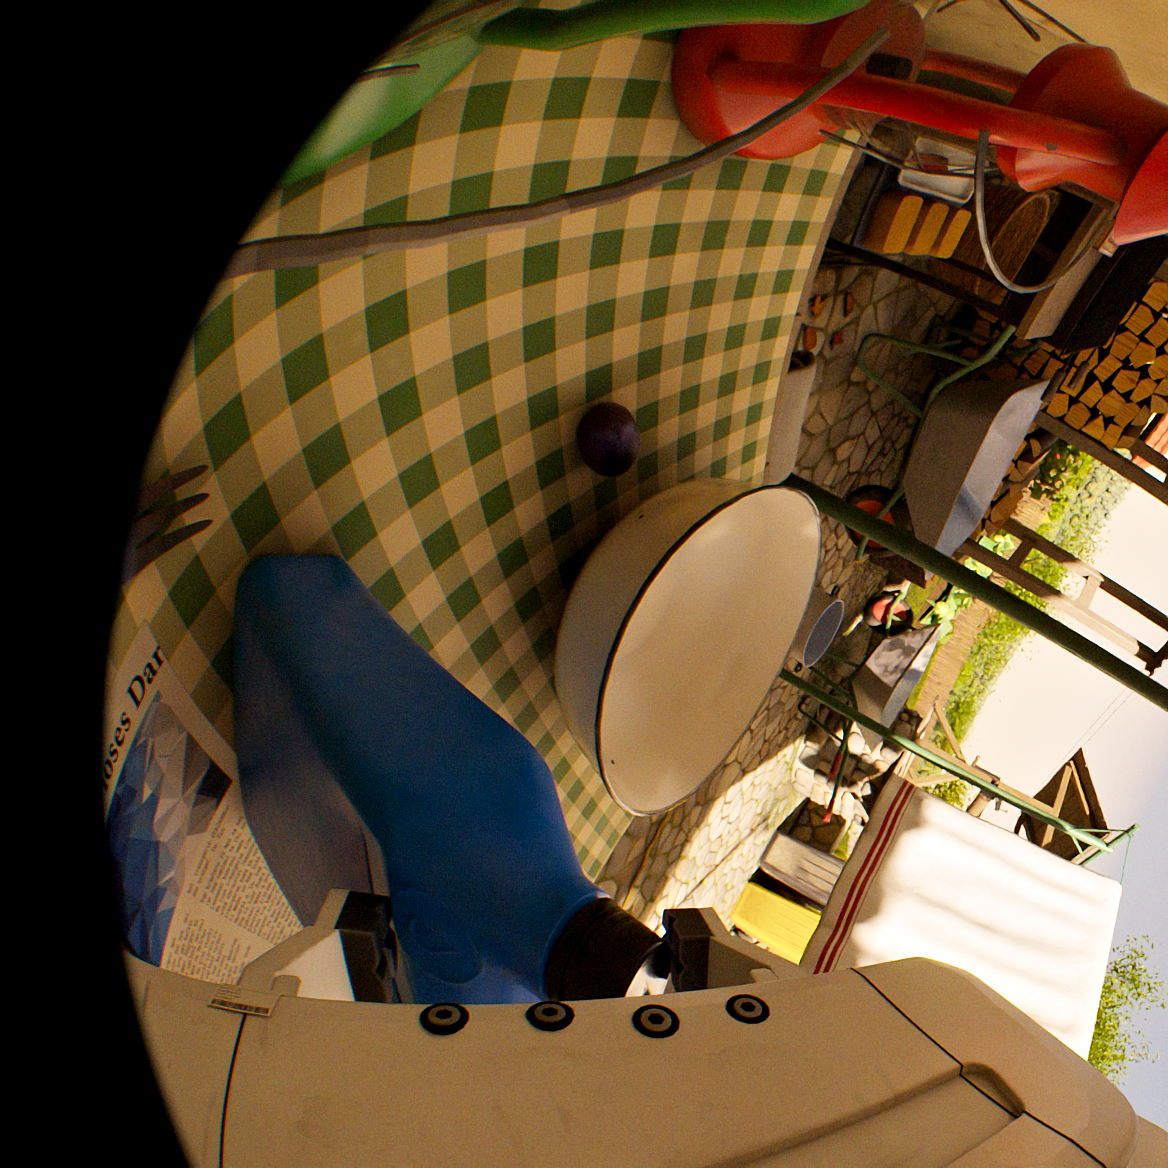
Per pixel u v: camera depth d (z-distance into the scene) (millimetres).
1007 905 1793
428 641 82
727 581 324
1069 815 4529
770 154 86
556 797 75
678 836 1772
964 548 2547
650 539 163
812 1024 72
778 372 255
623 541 159
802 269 194
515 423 84
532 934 52
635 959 67
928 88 54
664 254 99
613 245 70
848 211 669
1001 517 2470
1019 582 2667
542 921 54
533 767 69
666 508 173
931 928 1574
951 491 1593
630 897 1424
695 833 1967
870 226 601
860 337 1174
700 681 334
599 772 179
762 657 369
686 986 85
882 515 1908
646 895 1574
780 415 549
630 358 128
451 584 87
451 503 70
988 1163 57
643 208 68
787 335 233
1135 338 1624
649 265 96
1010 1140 64
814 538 319
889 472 2217
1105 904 2019
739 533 299
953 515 2094
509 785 59
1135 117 80
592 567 152
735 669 356
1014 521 2874
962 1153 60
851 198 640
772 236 149
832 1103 56
